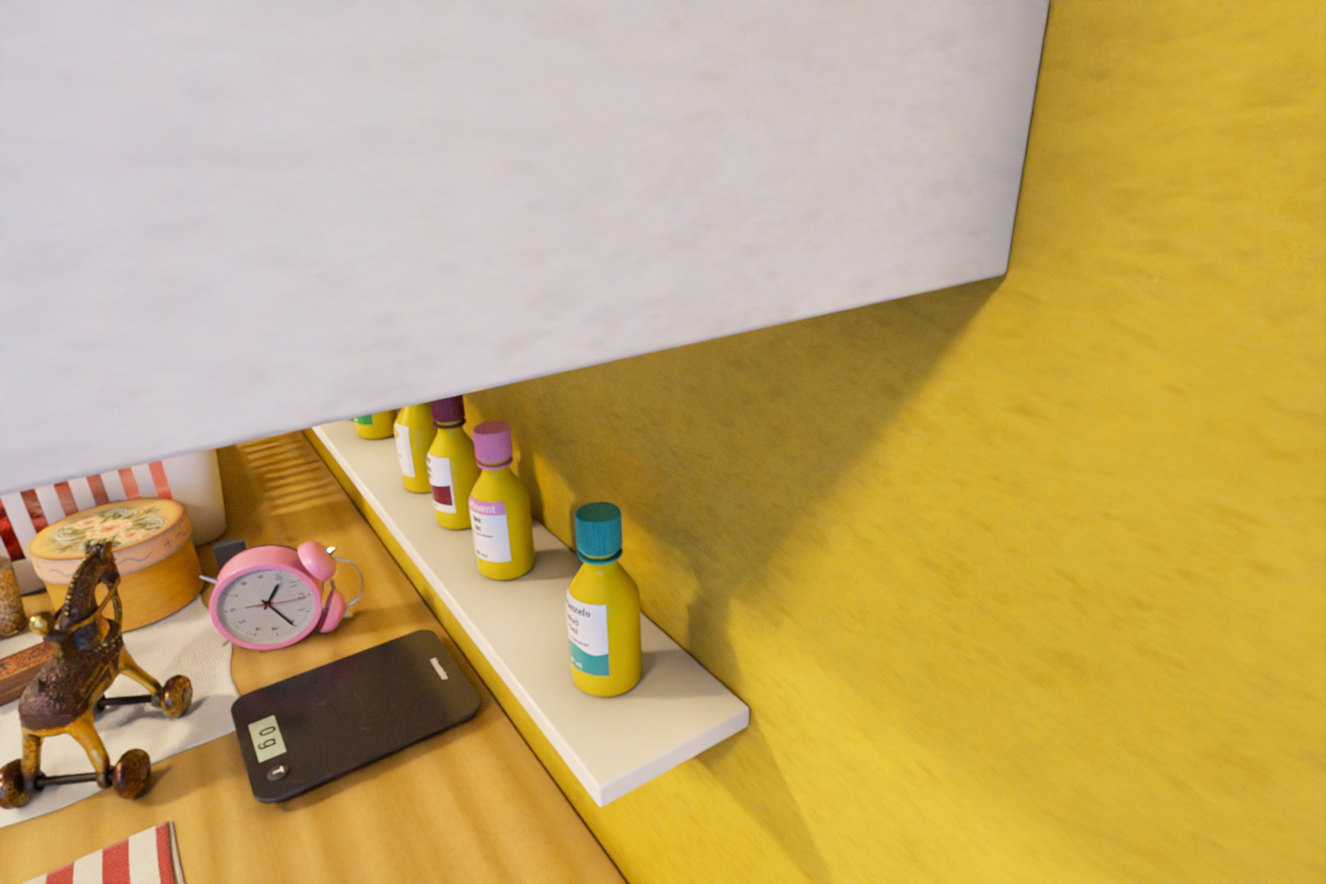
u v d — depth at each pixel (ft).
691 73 0.517
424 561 1.862
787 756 1.351
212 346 0.411
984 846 1.021
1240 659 0.705
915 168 0.667
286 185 0.406
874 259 0.675
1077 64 0.695
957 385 0.881
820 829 1.323
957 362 0.873
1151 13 0.639
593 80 0.480
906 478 0.976
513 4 0.440
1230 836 0.752
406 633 3.157
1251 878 0.745
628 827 2.055
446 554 1.888
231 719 2.730
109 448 0.399
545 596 1.723
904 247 0.692
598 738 1.340
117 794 2.367
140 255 0.380
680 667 1.502
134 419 0.401
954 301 0.857
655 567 1.577
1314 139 0.574
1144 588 0.761
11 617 3.158
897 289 0.705
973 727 0.986
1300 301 0.605
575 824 2.316
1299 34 0.567
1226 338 0.652
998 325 0.821
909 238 0.691
